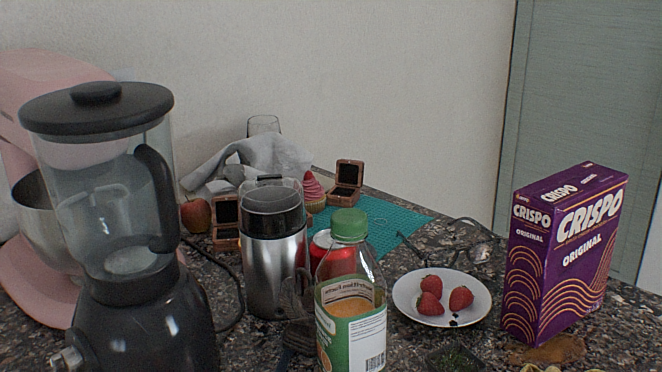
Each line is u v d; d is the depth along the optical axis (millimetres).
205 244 1032
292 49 1440
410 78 1828
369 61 1663
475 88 2135
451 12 1886
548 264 710
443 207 2219
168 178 528
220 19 1265
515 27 2191
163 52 1190
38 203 881
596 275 790
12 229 1073
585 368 730
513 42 2242
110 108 546
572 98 2133
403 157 1927
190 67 1246
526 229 716
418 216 1104
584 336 785
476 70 2104
